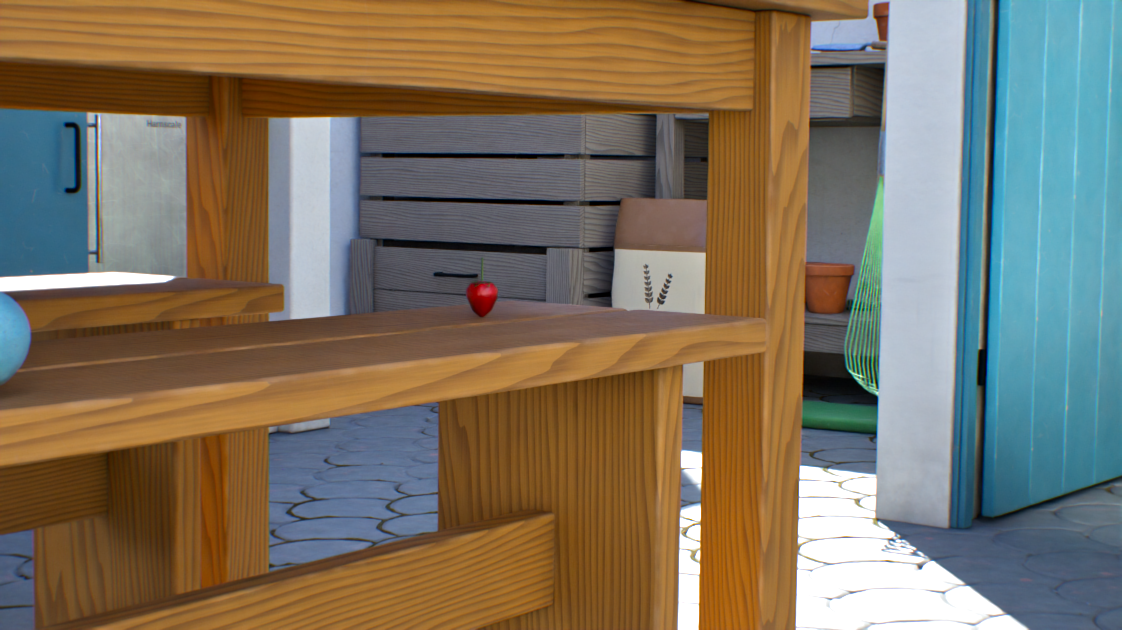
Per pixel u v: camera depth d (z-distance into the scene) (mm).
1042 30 2858
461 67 1236
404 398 1118
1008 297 2824
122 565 1820
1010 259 2820
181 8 1027
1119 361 3203
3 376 918
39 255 3162
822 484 3192
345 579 1266
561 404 1460
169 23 1021
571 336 1302
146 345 1196
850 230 4820
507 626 1510
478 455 1518
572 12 1338
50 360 1097
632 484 1421
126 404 937
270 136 3686
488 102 1782
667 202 4333
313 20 1115
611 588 1441
